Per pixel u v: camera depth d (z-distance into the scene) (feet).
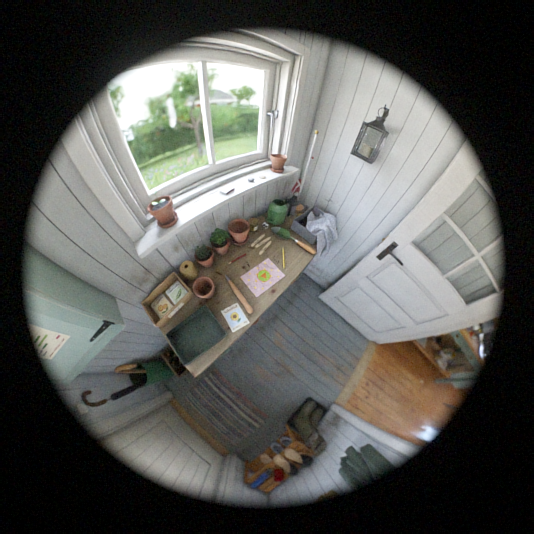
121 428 1.045
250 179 1.858
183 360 1.425
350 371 3.770
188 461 1.407
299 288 5.265
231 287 2.021
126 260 1.273
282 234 2.664
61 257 0.596
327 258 4.216
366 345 4.230
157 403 2.255
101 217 0.808
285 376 3.710
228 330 1.760
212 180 1.768
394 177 1.662
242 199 2.235
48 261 0.472
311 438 2.063
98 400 1.043
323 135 2.012
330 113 1.610
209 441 2.404
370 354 4.046
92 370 1.331
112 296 1.300
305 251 2.510
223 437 2.543
